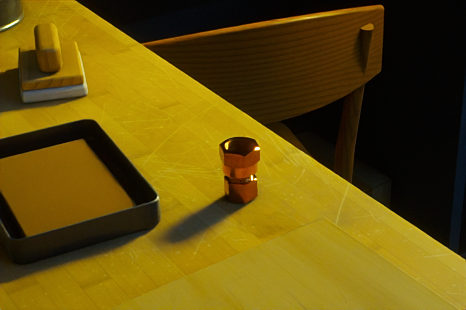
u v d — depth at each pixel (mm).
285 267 608
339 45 1383
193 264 639
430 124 1973
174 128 811
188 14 2126
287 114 1382
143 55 949
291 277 599
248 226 678
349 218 684
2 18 1004
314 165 751
